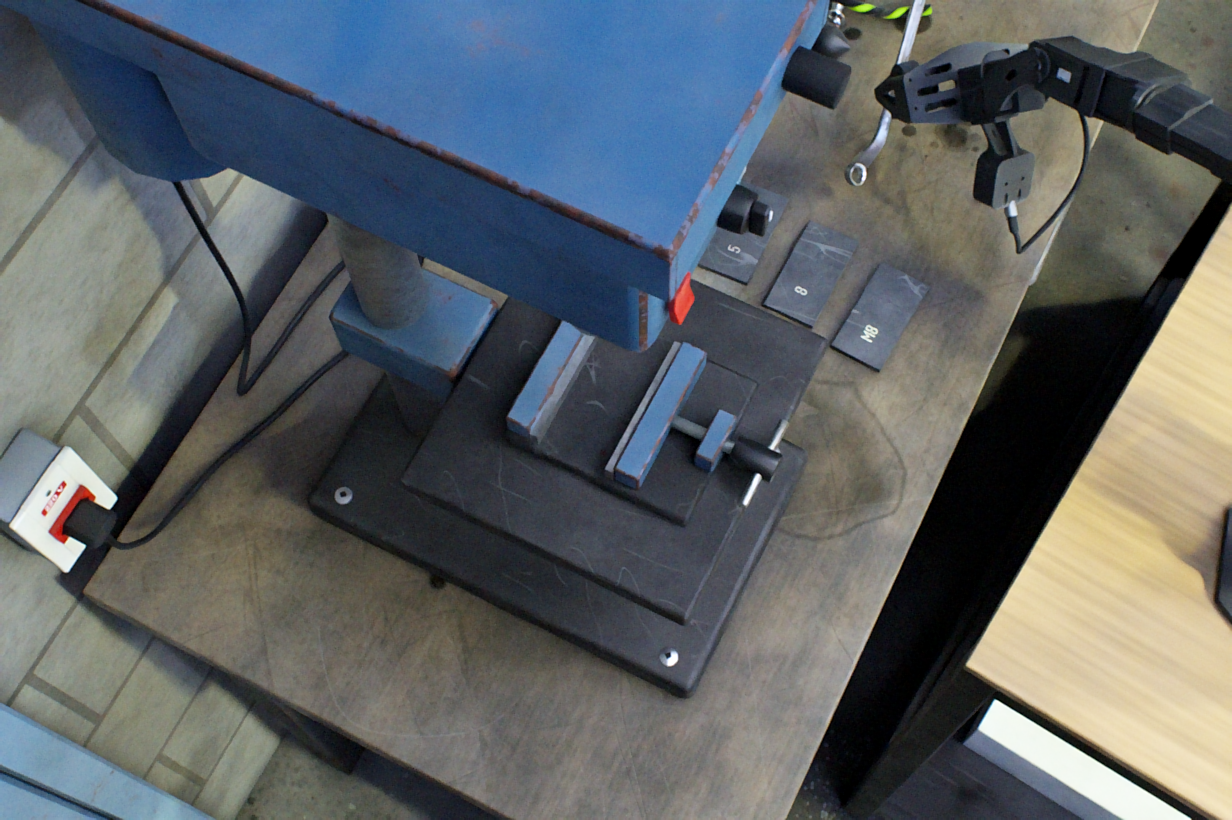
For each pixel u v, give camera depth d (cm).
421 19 70.2
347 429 136.1
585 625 125.2
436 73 69.0
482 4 70.4
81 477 120.0
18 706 136.8
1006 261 141.8
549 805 123.0
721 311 112.6
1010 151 130.9
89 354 122.2
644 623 125.2
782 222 143.7
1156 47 256.4
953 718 143.2
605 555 105.4
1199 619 129.9
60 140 106.5
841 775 210.2
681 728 125.3
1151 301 222.7
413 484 107.7
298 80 68.9
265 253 143.4
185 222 127.3
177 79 74.0
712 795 123.2
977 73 129.8
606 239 66.8
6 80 98.5
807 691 126.3
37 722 141.6
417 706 126.3
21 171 104.0
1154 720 126.6
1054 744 186.6
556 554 105.5
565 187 66.6
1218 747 125.7
